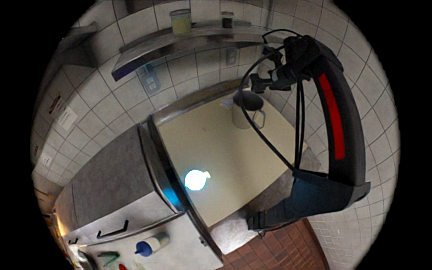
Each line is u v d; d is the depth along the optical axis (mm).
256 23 414
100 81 288
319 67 98
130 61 172
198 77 621
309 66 125
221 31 249
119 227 266
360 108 224
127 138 383
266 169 509
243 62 673
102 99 359
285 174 496
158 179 345
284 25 345
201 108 682
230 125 621
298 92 150
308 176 118
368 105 162
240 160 533
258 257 906
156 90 529
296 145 154
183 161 535
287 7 216
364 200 231
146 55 186
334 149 90
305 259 735
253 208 437
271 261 847
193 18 300
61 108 168
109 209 256
